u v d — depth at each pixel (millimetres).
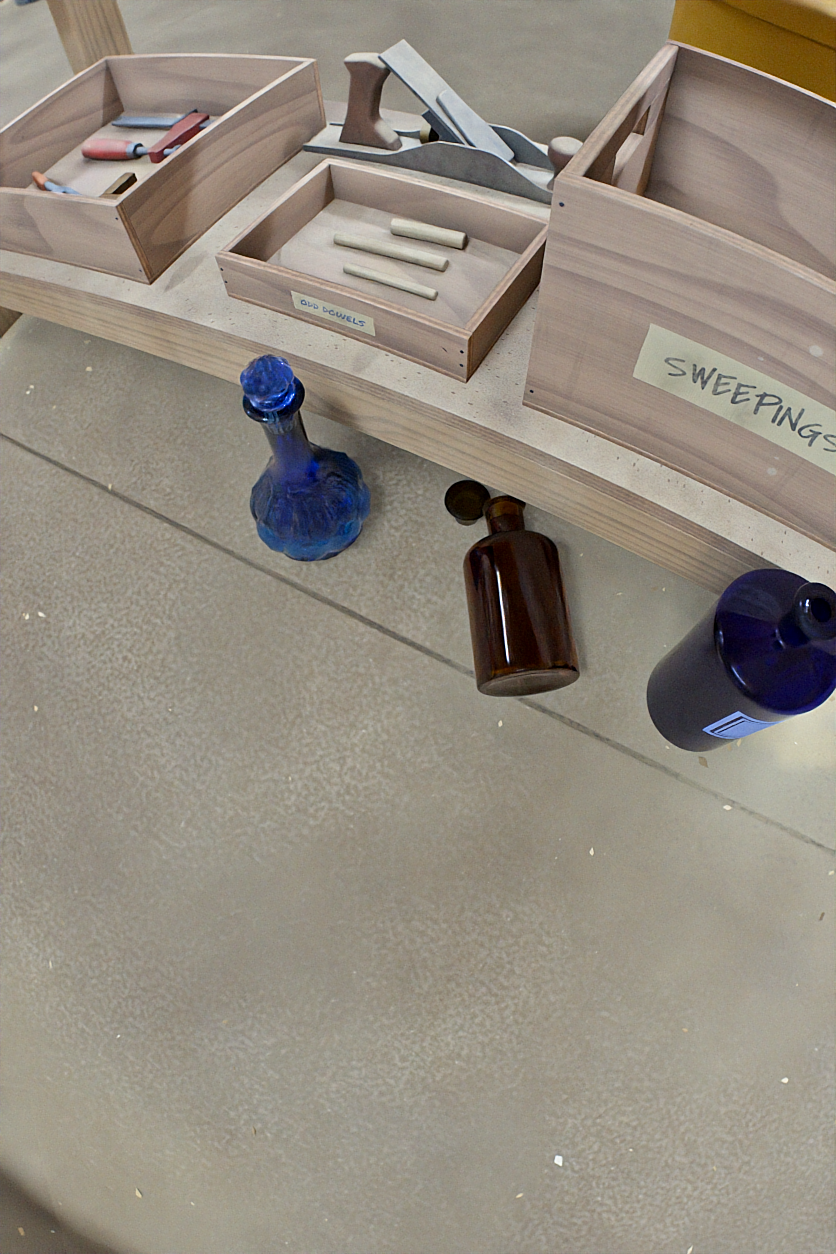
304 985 501
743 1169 419
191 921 521
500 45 1022
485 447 498
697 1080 455
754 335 313
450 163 563
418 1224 422
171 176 484
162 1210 424
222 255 484
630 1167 431
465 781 555
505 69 974
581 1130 448
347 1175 441
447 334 444
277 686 588
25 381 735
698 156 456
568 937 507
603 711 570
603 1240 406
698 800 539
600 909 514
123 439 690
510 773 556
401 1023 488
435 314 504
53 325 768
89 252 533
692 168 470
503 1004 491
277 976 504
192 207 532
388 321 463
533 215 487
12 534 657
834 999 468
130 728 580
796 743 549
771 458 389
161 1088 468
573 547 623
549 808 544
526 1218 420
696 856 523
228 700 586
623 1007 484
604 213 294
